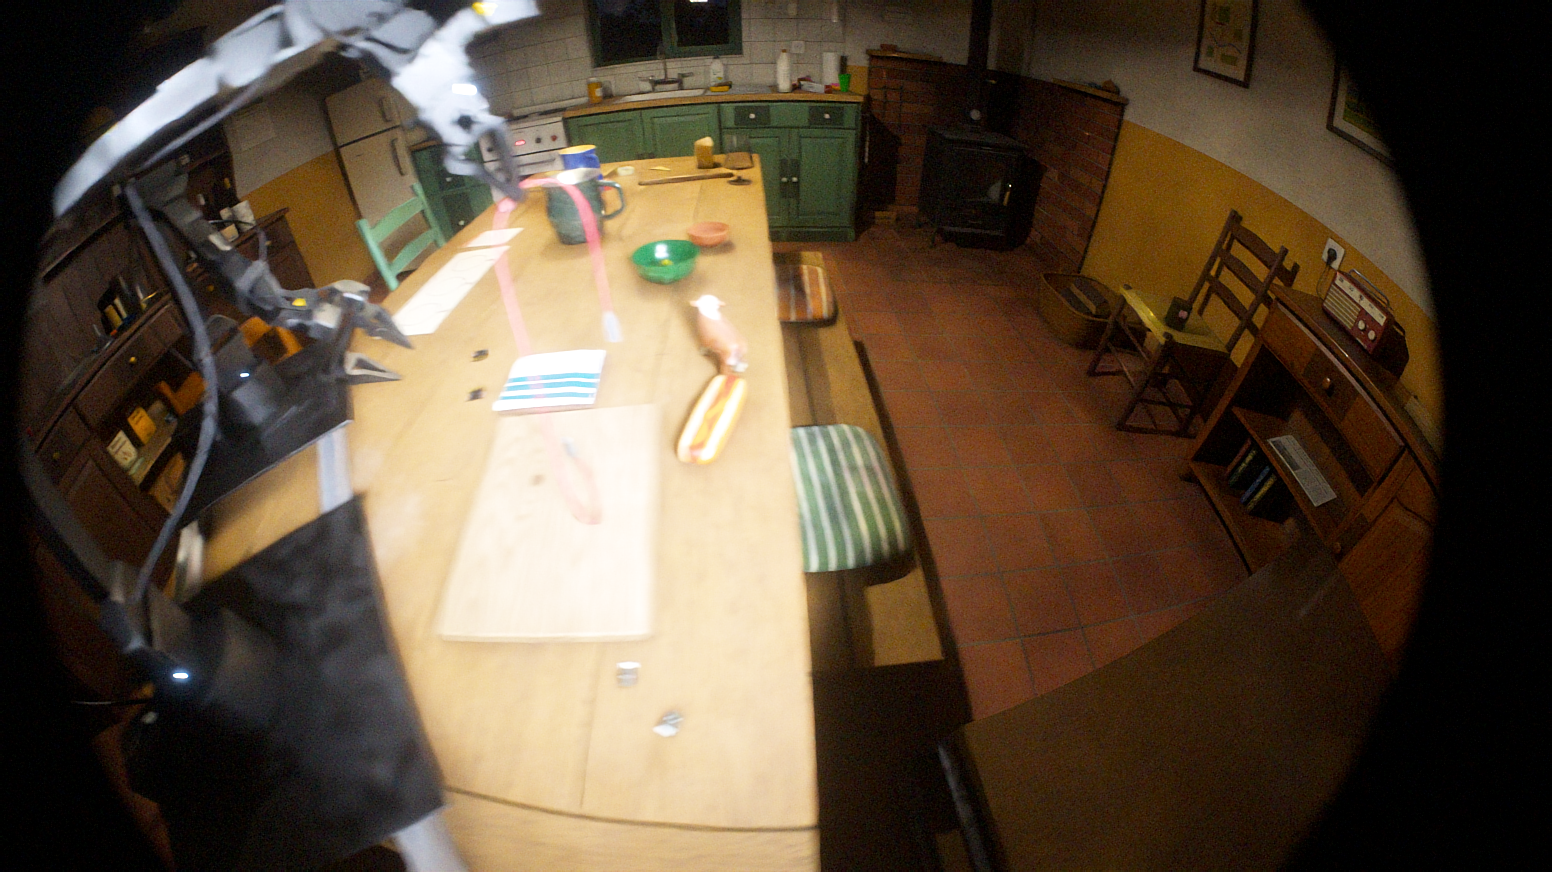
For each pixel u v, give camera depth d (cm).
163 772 16.8
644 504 48.3
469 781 29.8
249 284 41.8
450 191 262.7
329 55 206.4
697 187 135.2
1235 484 117.5
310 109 206.7
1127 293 151.3
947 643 108.2
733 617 40.9
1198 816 37.0
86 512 72.6
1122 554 119.4
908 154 296.3
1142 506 131.0
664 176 141.0
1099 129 190.0
